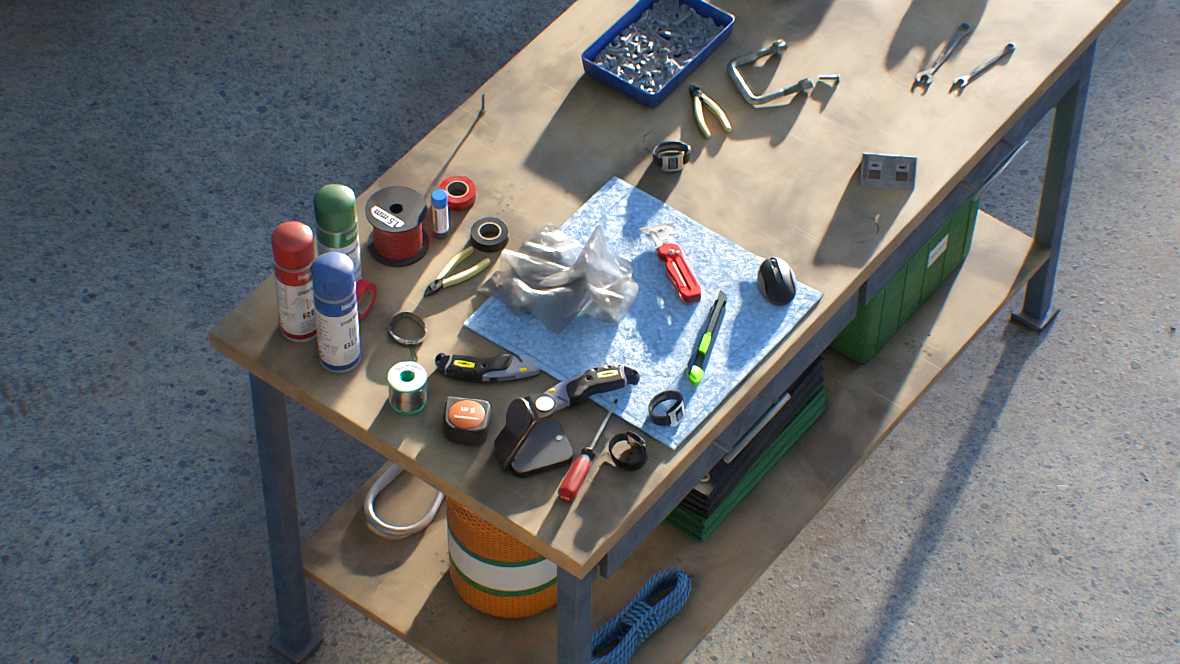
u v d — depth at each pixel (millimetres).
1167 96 6646
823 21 5521
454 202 5211
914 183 5263
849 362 5878
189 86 6639
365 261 5152
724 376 4996
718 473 5532
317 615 5772
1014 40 5495
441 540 5605
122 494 5946
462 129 5345
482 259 5157
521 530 4809
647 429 4925
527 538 4813
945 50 5471
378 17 6777
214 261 6324
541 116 5367
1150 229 6402
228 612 5774
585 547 4784
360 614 5774
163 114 6586
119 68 6671
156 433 6041
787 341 5050
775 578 5834
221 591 5804
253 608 5780
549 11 6794
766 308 5088
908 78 5433
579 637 5010
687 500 5556
